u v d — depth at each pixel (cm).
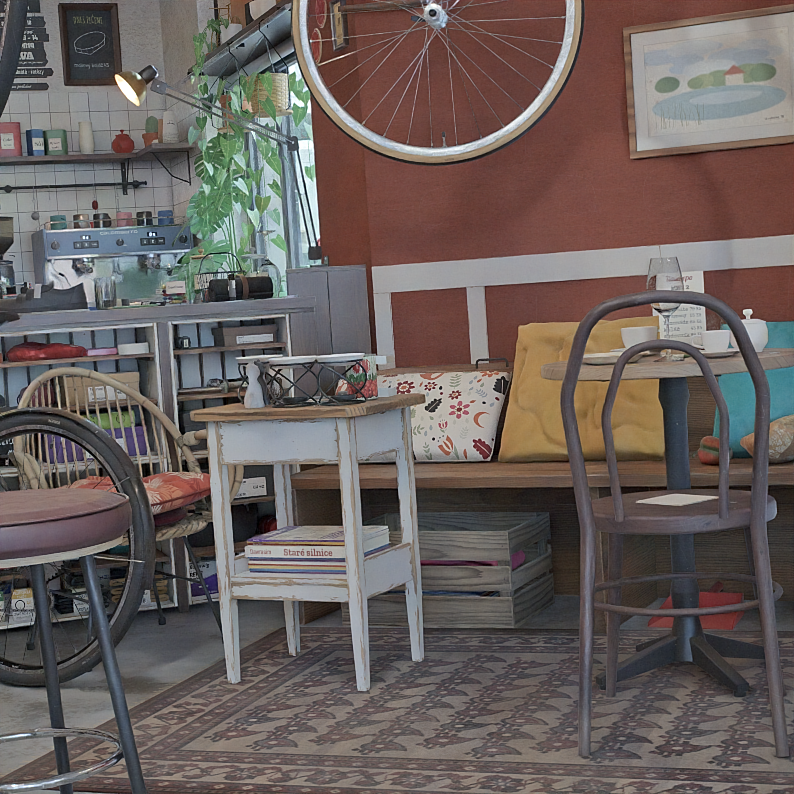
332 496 479.7
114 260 809.0
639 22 491.6
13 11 231.3
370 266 539.4
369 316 544.8
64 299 504.9
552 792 293.5
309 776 313.3
